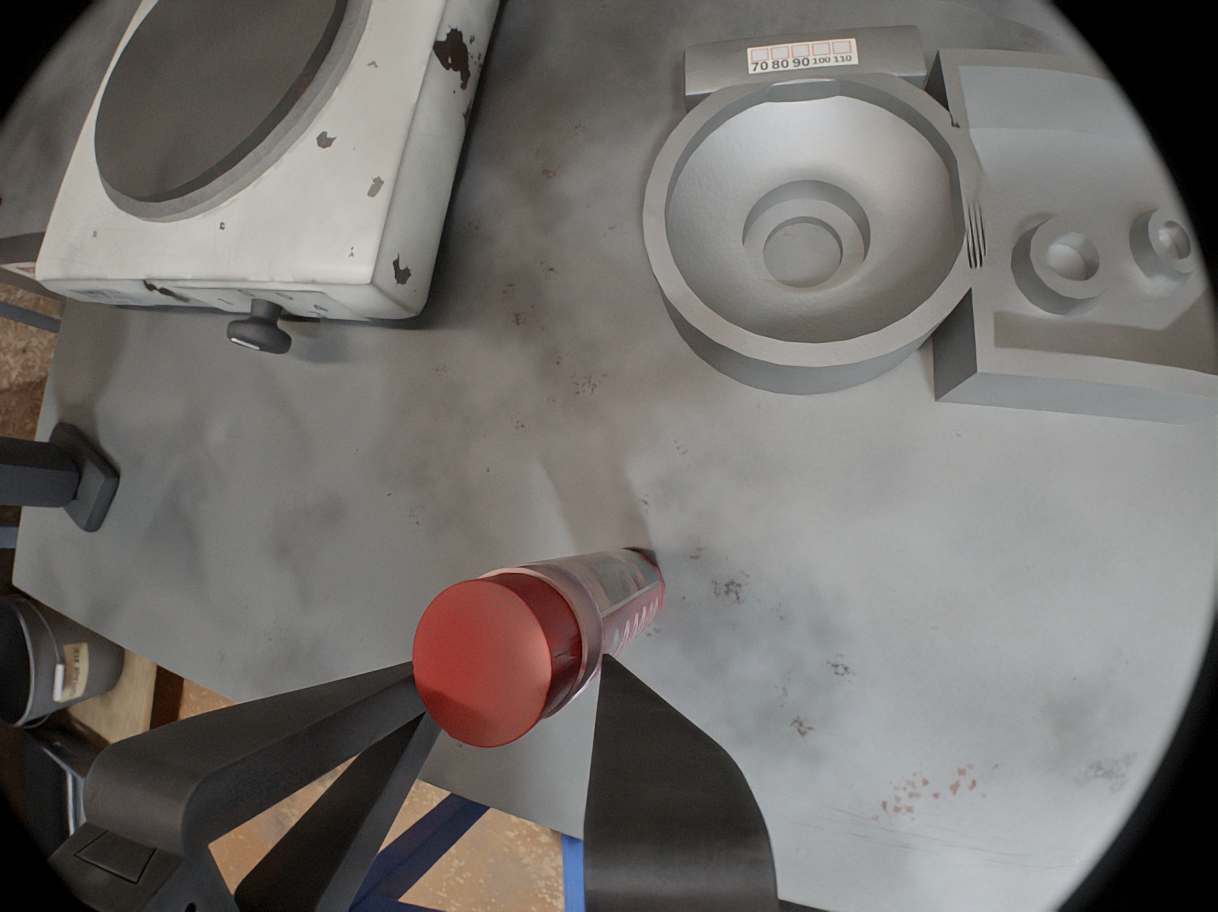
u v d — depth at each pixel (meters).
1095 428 0.195
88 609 0.337
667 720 0.087
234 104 0.244
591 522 0.248
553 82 0.281
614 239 0.261
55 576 0.351
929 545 0.209
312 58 0.235
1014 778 0.189
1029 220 0.204
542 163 0.276
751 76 0.204
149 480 0.330
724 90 0.207
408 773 0.113
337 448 0.291
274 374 0.309
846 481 0.221
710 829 0.056
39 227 0.465
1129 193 0.192
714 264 0.223
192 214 0.259
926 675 0.204
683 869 0.053
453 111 0.255
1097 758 0.180
